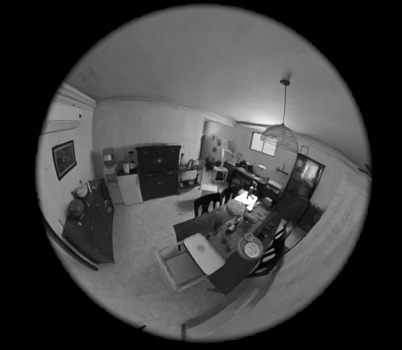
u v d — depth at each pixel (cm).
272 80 48.7
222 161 330.1
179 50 32.2
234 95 117.9
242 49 24.8
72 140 39.5
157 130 200.2
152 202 211.7
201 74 73.4
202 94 137.1
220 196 150.2
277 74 36.6
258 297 20.9
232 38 16.0
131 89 89.9
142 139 187.3
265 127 239.1
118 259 66.0
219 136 428.3
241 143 340.7
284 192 201.4
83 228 30.8
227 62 45.7
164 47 25.2
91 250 29.2
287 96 60.6
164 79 82.4
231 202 143.6
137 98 133.3
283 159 222.2
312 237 27.8
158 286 55.8
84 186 64.4
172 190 244.3
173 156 208.3
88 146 93.2
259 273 43.4
